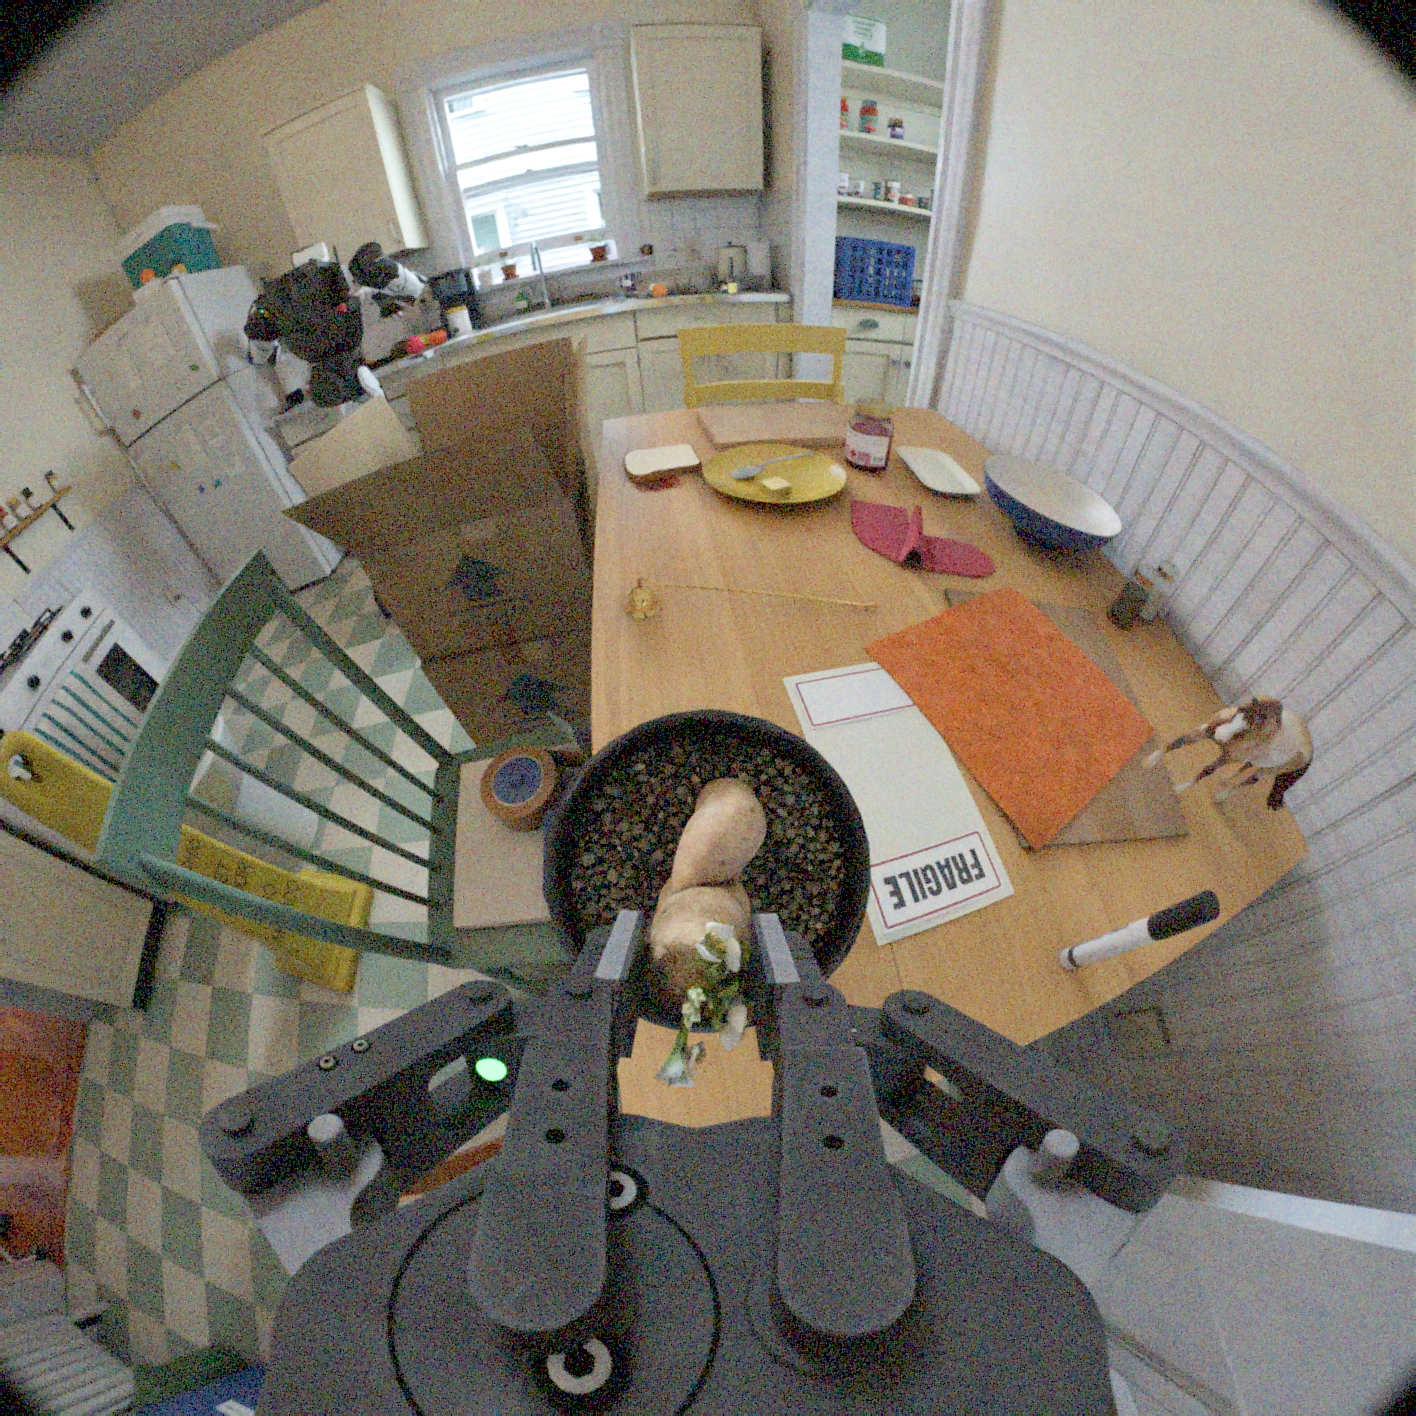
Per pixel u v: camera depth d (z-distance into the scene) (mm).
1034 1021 237
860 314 1439
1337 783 233
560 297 1617
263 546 1643
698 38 598
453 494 606
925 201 1107
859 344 1556
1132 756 340
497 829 640
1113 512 476
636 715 395
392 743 1321
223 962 879
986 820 325
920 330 797
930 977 266
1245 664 349
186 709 276
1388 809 172
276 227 874
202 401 985
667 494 611
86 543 848
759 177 1122
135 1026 692
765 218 1377
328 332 841
